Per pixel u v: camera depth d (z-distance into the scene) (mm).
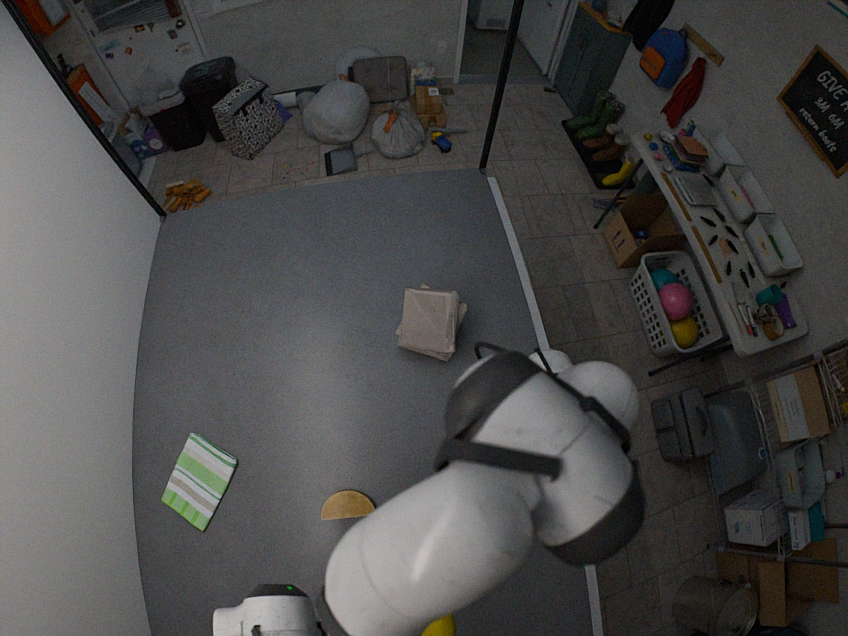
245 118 2074
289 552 787
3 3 306
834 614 697
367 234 1143
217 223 1161
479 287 1078
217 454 847
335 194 1207
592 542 232
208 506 804
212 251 1116
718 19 1148
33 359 550
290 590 362
